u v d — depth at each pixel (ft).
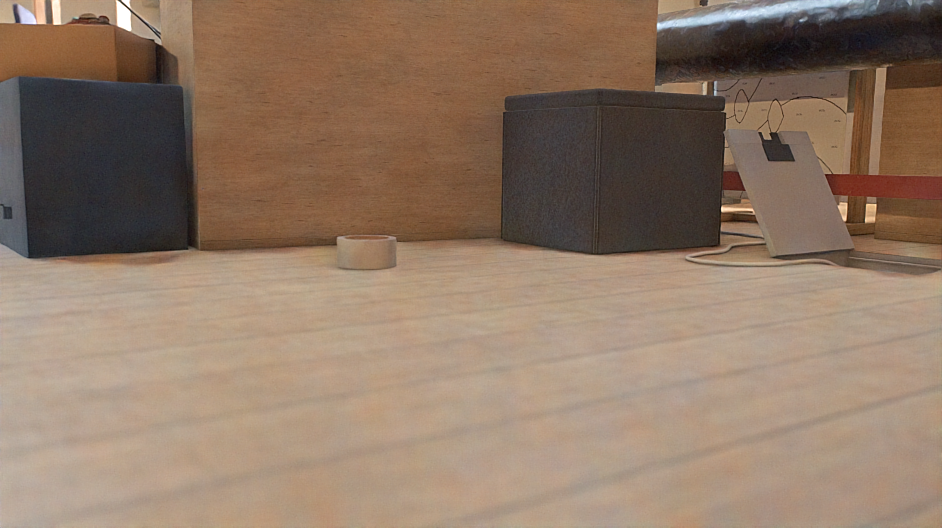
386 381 2.501
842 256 6.136
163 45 6.384
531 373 2.610
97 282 4.310
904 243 6.717
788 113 7.780
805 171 6.182
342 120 6.101
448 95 6.485
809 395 2.410
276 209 5.942
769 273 4.913
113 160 5.418
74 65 5.557
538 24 6.798
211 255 5.469
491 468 1.820
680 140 6.030
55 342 2.968
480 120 6.643
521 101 6.274
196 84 5.593
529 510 1.608
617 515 1.592
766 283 4.525
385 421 2.129
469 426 2.097
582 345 3.002
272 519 1.559
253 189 5.850
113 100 5.388
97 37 5.541
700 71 7.613
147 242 5.597
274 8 5.781
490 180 6.748
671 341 3.085
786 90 7.782
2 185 5.750
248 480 1.741
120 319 3.378
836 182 6.738
